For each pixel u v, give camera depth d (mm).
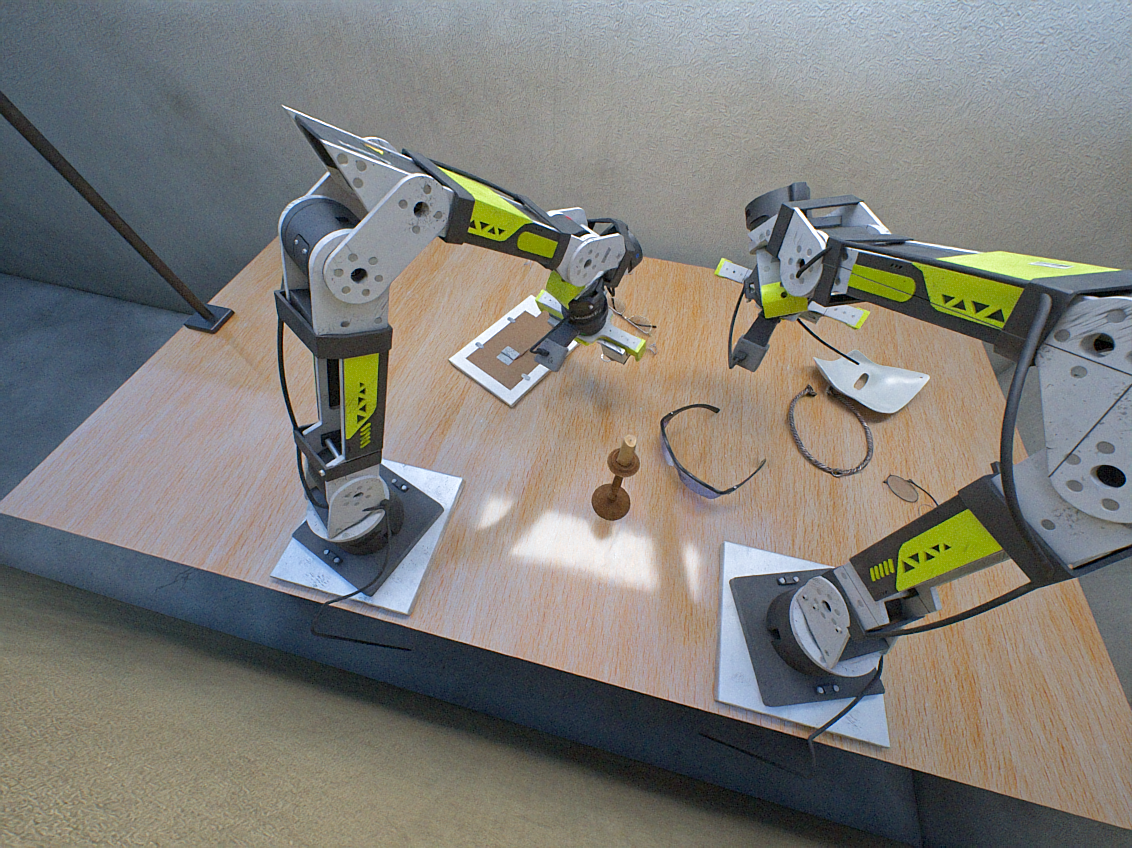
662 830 505
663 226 925
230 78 887
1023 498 235
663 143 789
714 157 788
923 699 495
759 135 741
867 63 632
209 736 384
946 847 898
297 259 279
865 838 865
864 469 659
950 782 921
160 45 866
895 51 614
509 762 620
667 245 961
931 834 937
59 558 1224
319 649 1122
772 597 521
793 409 703
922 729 479
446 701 1070
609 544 582
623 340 582
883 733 462
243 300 814
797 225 362
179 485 607
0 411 1482
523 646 511
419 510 566
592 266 459
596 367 753
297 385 709
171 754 325
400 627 1157
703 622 532
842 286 332
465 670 1108
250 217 1208
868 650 413
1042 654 526
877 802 992
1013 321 218
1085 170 673
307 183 1062
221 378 712
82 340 1670
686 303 853
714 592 552
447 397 707
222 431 657
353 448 397
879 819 976
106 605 1002
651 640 519
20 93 1048
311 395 699
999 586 569
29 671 414
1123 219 714
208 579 1207
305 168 1026
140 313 1759
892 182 751
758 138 745
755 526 603
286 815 285
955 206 758
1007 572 580
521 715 1059
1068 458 209
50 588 1010
